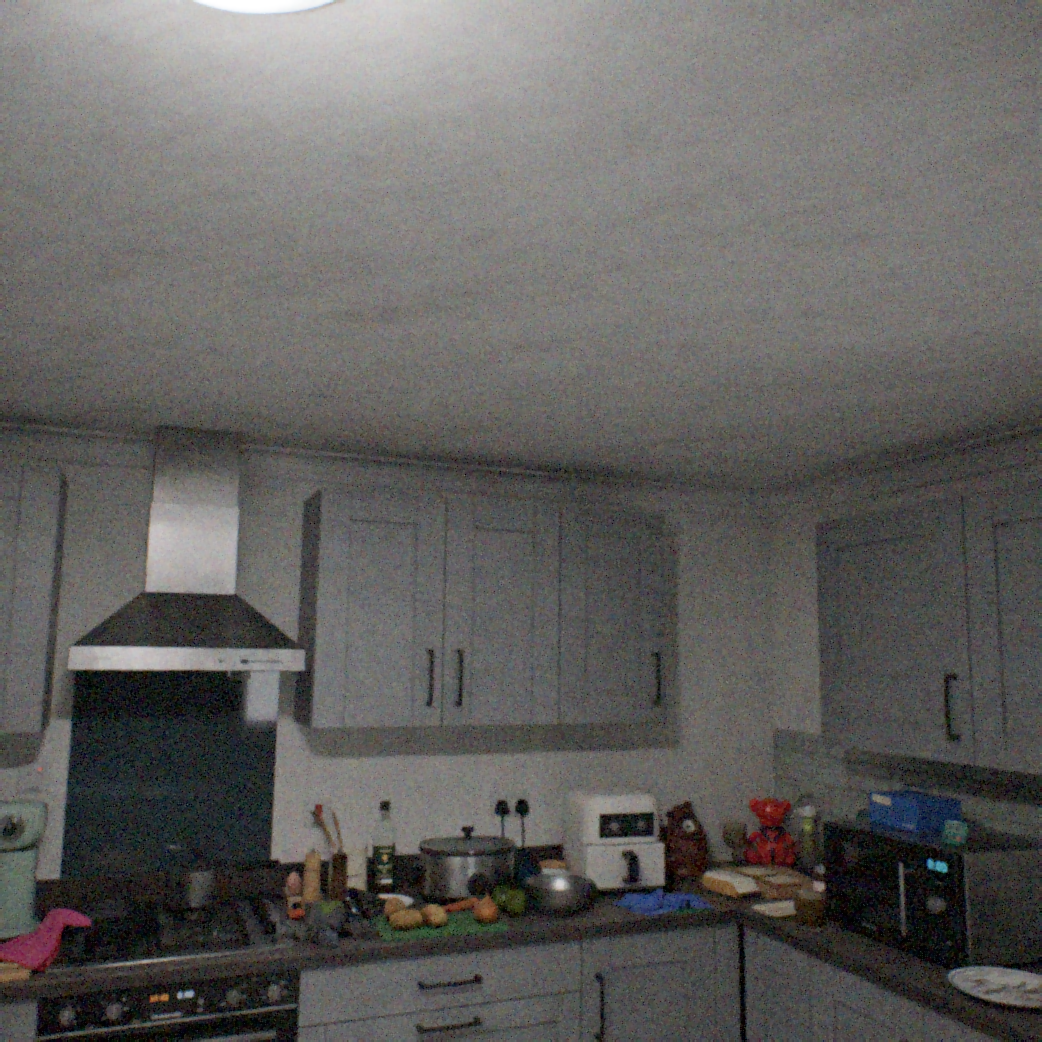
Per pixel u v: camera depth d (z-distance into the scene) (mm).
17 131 1235
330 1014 2472
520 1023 2657
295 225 1491
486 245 1553
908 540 2781
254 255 1606
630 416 2643
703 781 3645
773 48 1045
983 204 1395
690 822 3363
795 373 2226
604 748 3506
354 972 2506
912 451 3039
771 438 2885
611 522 3262
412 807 3216
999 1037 2056
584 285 1715
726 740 3704
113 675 2913
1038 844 2516
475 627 3046
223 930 2619
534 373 2252
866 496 3372
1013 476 2828
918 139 1224
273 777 3053
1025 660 2397
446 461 3293
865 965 2428
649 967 2833
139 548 2989
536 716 3077
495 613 3077
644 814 3114
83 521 2938
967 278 1664
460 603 3025
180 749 2960
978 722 2504
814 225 1467
